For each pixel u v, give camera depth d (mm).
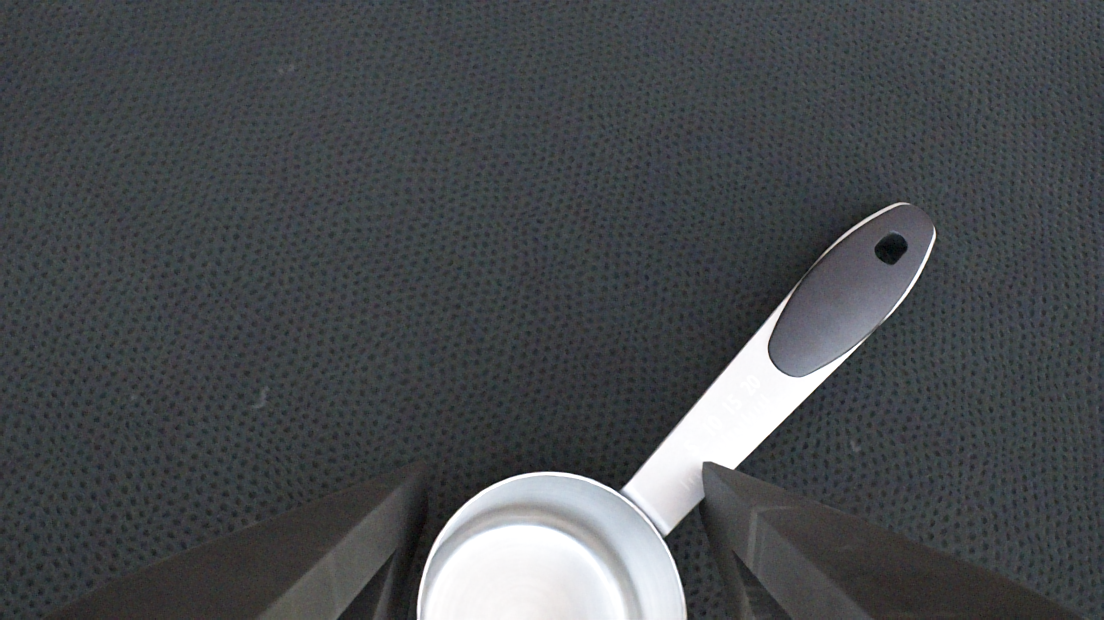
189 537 152
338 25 190
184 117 179
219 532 152
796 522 107
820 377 156
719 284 177
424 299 170
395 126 183
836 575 90
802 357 156
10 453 154
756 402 150
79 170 173
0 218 168
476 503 135
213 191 174
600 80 191
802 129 191
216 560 93
